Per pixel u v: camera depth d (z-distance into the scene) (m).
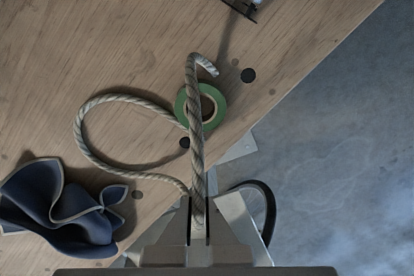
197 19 0.259
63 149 0.330
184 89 0.275
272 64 0.283
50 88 0.290
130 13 0.255
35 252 0.425
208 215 0.150
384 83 1.220
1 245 0.415
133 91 0.294
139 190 0.366
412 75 1.203
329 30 0.267
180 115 0.290
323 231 1.711
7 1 0.248
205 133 0.323
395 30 1.105
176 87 0.293
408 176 1.498
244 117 0.313
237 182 1.494
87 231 0.353
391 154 1.420
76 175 0.350
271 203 1.062
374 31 1.105
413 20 1.087
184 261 0.116
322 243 1.769
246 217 0.571
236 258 0.118
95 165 0.343
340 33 0.268
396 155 1.424
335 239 1.752
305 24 0.263
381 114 1.299
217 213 0.148
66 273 0.100
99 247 0.359
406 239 1.767
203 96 0.299
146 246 0.122
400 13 1.072
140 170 0.349
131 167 0.346
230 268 0.104
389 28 1.100
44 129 0.315
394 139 1.373
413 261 1.887
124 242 0.418
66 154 0.334
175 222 0.141
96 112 0.306
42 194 0.358
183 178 0.357
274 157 1.414
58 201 0.362
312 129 1.333
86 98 0.297
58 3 0.249
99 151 0.333
